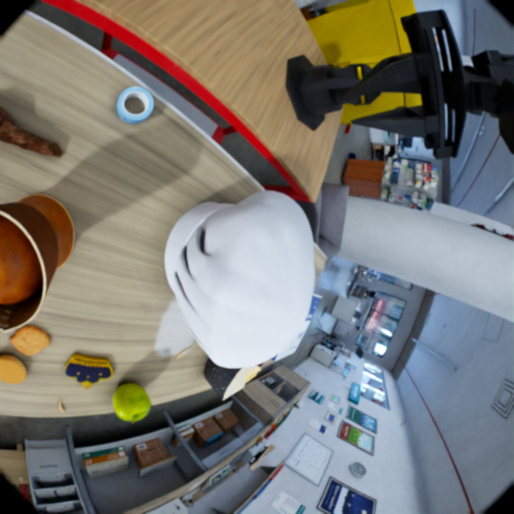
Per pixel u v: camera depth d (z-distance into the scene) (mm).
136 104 150
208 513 600
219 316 132
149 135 182
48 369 122
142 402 213
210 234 171
